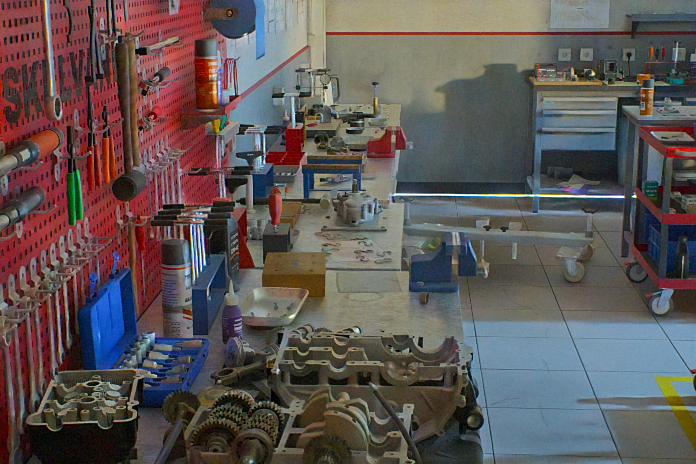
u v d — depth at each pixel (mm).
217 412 1774
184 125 3277
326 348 2146
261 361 2389
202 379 2384
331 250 3438
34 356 2036
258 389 2325
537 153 8110
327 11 8594
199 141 3734
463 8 8528
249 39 4791
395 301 2926
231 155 4379
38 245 2050
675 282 5716
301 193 4395
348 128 5957
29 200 1897
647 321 5738
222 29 3622
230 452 1702
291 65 6414
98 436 1887
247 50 4760
